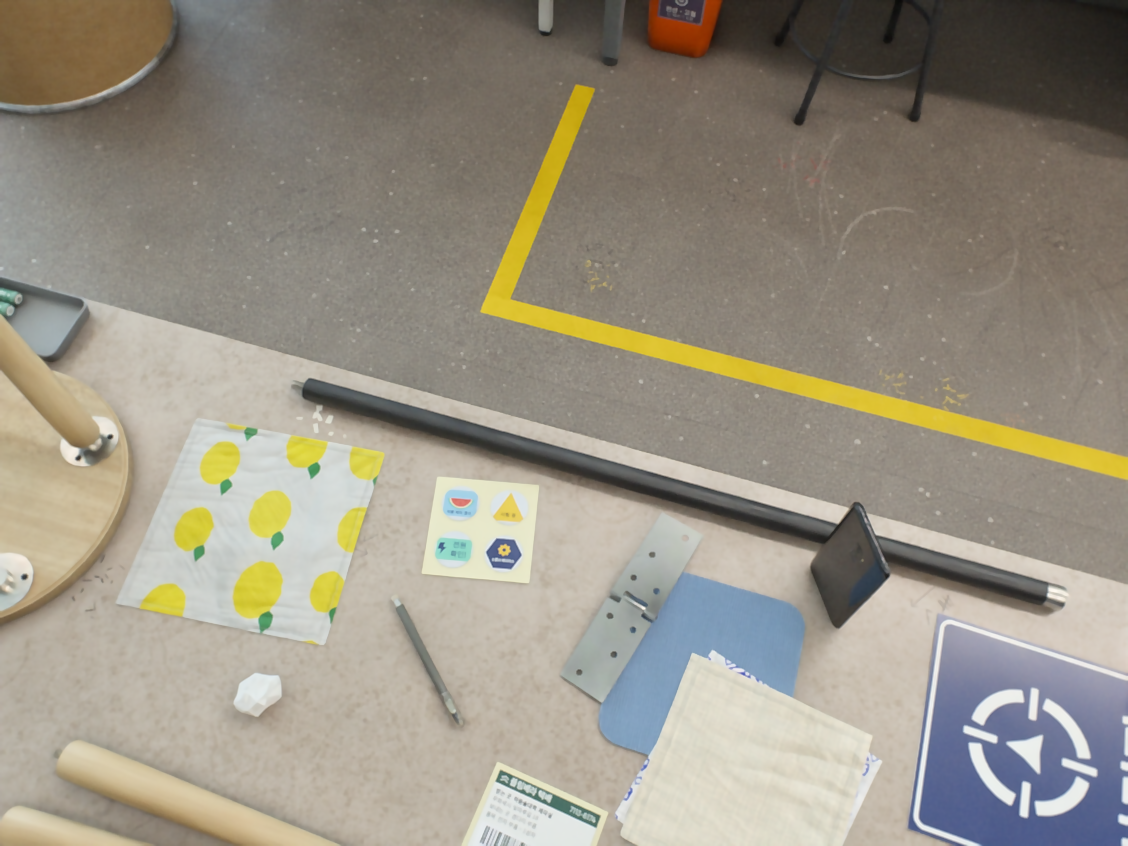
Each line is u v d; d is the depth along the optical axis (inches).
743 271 80.75
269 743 34.19
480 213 83.70
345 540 38.02
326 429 40.60
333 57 93.49
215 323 77.59
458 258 81.17
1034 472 71.51
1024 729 34.62
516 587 37.18
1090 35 96.07
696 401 74.33
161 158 86.59
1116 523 69.50
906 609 36.88
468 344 76.80
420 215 83.52
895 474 71.32
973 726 34.65
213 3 97.32
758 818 33.01
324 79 91.94
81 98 89.14
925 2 98.41
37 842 31.33
